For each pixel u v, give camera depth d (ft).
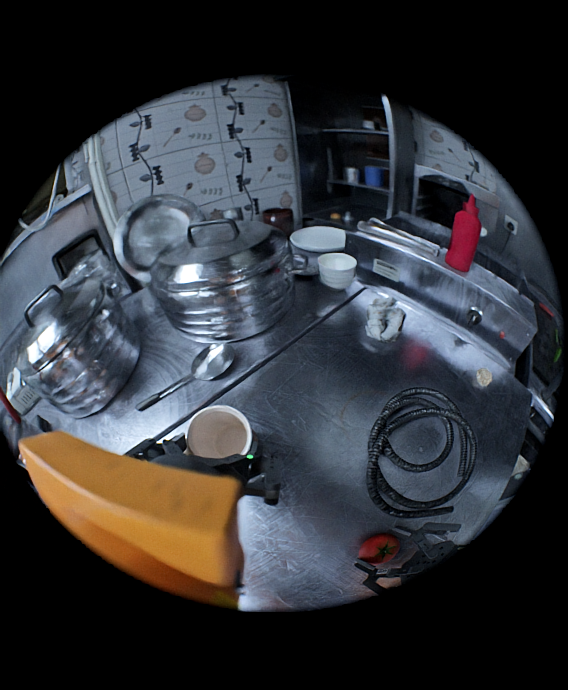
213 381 1.462
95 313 1.190
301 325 1.733
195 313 1.444
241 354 1.596
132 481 0.181
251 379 1.448
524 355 1.464
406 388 1.273
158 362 1.618
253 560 0.693
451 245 1.351
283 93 1.626
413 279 1.766
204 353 1.592
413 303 1.917
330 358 1.498
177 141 1.616
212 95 1.238
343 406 1.256
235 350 1.627
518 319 1.064
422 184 2.262
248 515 0.881
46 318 0.972
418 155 2.432
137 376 1.542
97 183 1.426
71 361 1.029
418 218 2.356
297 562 0.672
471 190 1.574
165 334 1.826
